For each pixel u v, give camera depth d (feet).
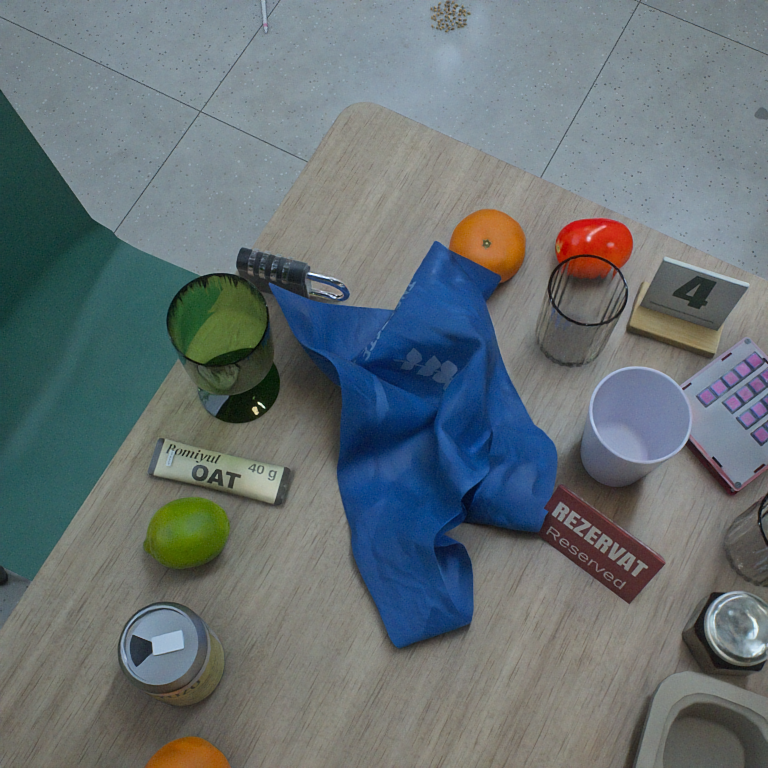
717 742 2.785
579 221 3.188
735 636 2.713
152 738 2.816
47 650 2.903
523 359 3.196
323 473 3.075
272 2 6.727
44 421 4.167
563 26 6.629
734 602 2.743
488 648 2.889
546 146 6.313
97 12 6.717
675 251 3.321
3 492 4.049
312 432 3.121
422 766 2.782
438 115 6.402
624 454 3.068
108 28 6.670
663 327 3.185
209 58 6.577
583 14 6.661
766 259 6.021
